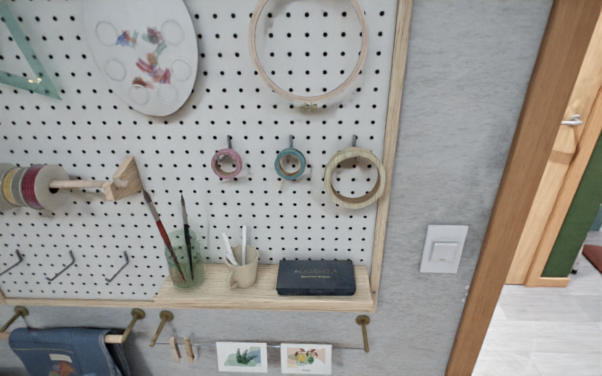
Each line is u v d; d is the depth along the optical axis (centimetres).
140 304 73.6
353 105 51.8
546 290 202.9
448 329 77.7
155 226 64.2
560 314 187.4
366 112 52.2
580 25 46.2
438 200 61.8
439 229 64.0
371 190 55.2
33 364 74.7
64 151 57.5
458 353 79.3
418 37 49.1
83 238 66.3
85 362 73.8
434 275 70.3
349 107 51.9
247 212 61.8
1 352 88.6
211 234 64.6
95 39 46.3
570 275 213.5
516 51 49.5
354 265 66.8
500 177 59.1
